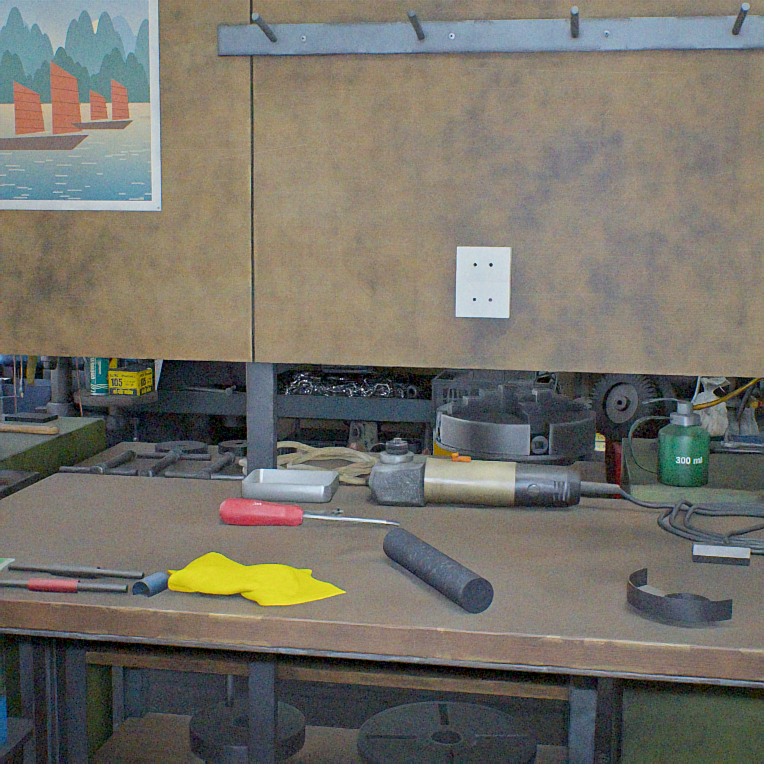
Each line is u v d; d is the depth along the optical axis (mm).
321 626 1107
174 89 1634
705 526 1460
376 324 1630
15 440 1974
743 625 1103
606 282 1570
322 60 1594
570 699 1712
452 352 1617
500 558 1314
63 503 1546
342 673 1776
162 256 1669
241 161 1632
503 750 1931
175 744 2145
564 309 1584
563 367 1594
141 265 1676
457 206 1590
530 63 1549
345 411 4123
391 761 1888
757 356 1550
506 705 3007
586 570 1272
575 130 1550
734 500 1628
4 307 1720
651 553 1339
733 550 1293
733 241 1535
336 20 1584
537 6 1538
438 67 1569
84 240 1686
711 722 1675
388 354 1633
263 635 1118
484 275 1561
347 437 5008
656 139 1535
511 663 1082
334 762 2080
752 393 4244
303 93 1604
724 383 4096
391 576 1244
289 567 1205
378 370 5250
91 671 2183
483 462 1544
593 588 1210
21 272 1708
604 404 4004
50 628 1155
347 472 1931
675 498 1641
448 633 1087
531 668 1078
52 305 1707
